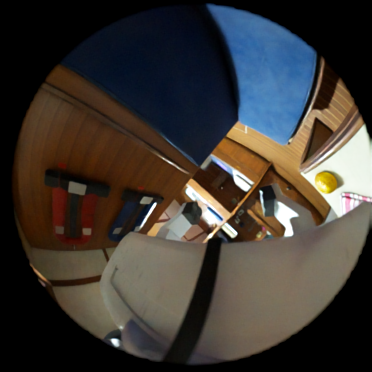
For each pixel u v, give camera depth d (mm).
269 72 167
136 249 63
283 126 349
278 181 1433
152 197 645
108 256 568
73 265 250
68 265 212
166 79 217
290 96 190
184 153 508
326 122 245
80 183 261
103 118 198
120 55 80
